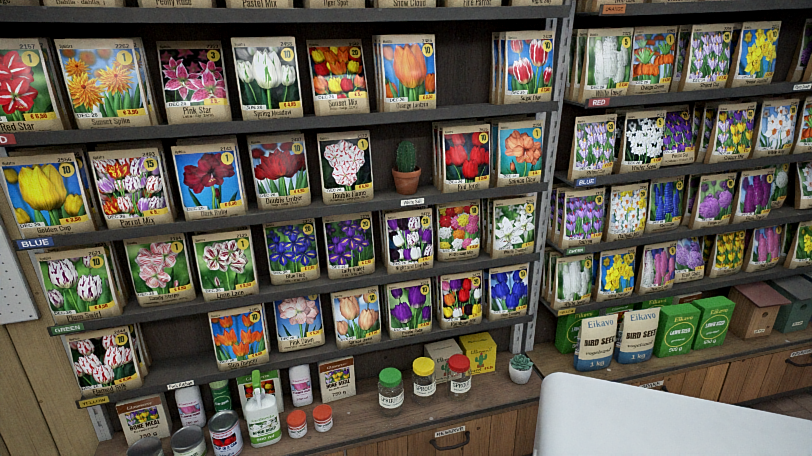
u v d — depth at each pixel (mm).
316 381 1713
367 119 1242
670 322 1794
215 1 1162
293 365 1485
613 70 1399
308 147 1373
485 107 1318
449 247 1529
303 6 1207
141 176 1178
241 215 1254
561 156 1618
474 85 1435
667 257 1789
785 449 842
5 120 1043
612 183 1665
